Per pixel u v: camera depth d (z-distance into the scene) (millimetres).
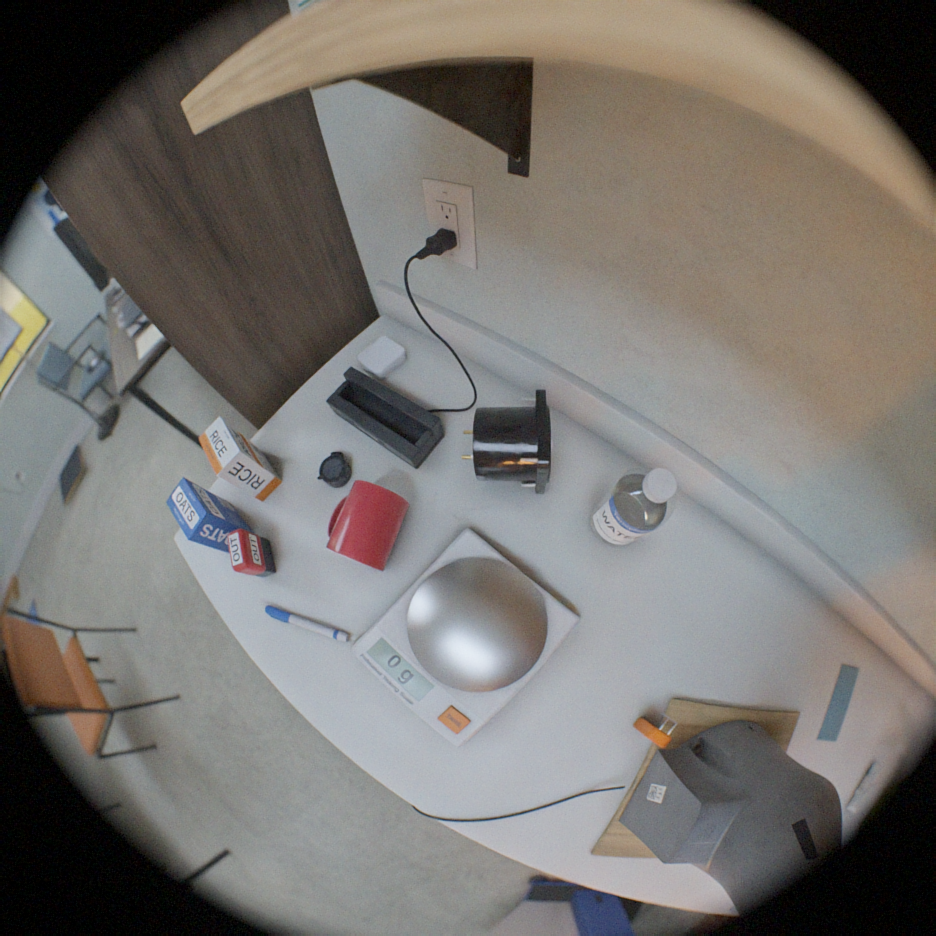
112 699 886
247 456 416
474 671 362
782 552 402
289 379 606
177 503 366
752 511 397
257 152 277
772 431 310
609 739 342
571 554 454
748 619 395
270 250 409
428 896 632
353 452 525
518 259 372
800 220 144
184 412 1684
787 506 363
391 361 567
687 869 208
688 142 156
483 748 345
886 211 84
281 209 375
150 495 1448
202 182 247
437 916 563
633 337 360
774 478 351
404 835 806
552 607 400
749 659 368
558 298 386
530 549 458
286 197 367
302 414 559
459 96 157
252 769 885
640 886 206
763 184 145
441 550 460
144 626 1126
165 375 1847
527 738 350
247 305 436
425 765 333
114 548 1297
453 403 557
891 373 156
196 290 344
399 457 510
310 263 488
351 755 334
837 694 304
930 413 135
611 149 200
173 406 1713
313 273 506
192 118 88
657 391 399
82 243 570
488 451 419
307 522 478
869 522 258
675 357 341
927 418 140
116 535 1334
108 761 669
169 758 813
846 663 327
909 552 215
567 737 348
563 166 239
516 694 377
